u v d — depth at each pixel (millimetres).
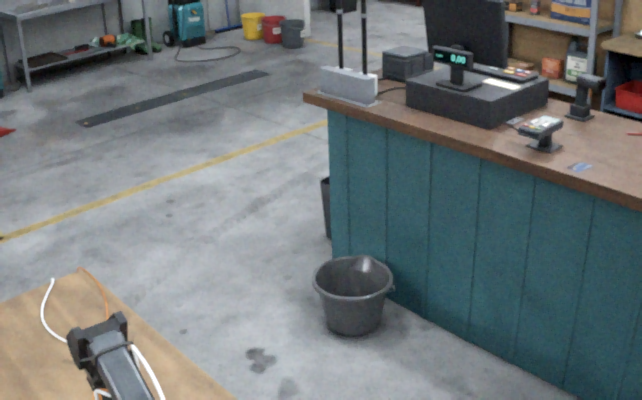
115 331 1038
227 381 2746
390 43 7762
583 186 2119
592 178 2113
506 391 2613
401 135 2833
